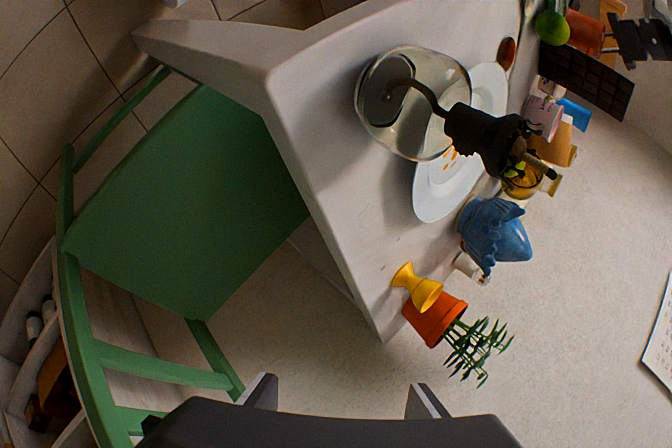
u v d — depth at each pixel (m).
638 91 0.706
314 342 0.709
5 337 0.523
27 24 0.294
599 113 0.880
